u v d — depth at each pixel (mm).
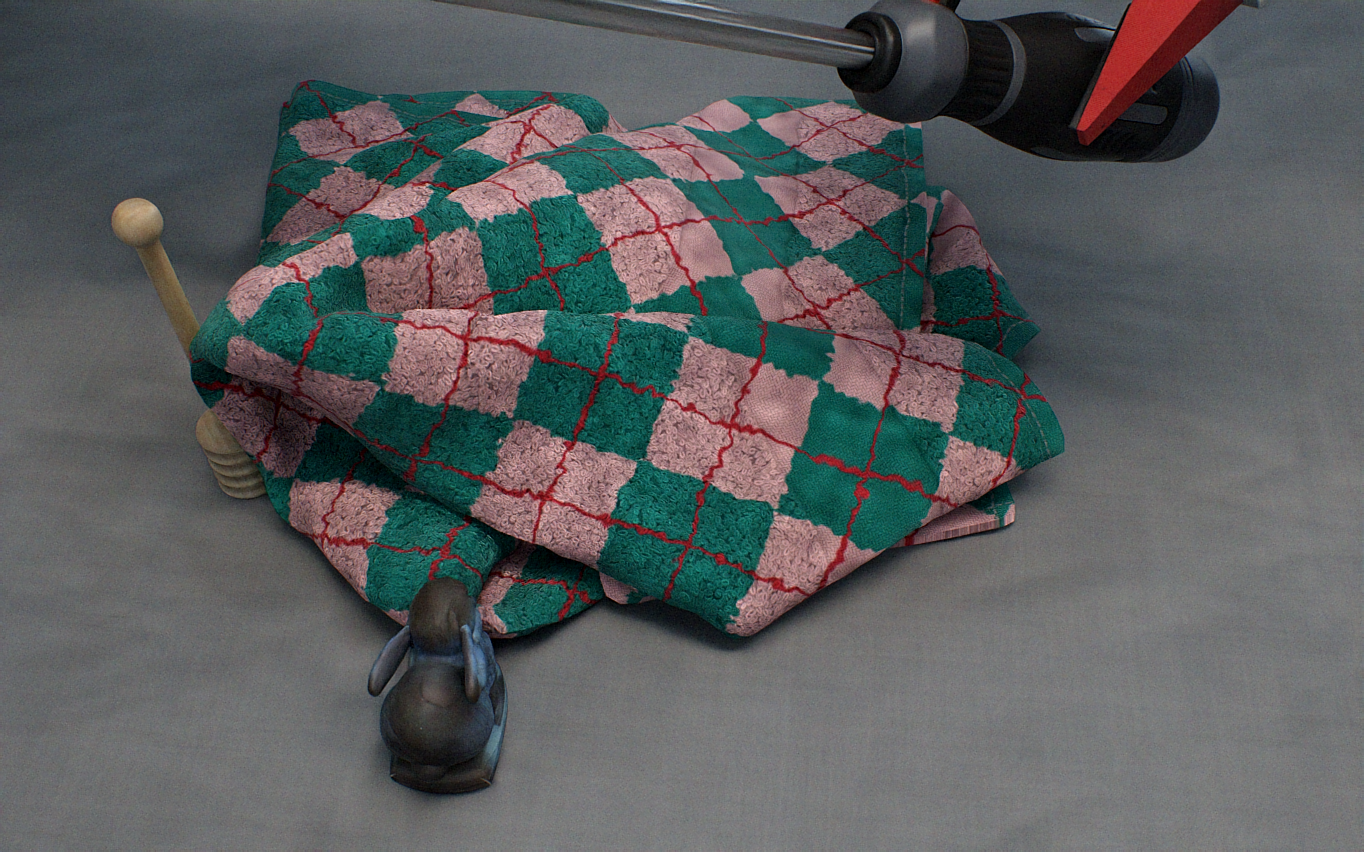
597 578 407
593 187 435
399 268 392
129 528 436
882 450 402
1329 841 361
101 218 527
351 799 377
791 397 404
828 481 399
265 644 408
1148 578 412
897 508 398
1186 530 422
